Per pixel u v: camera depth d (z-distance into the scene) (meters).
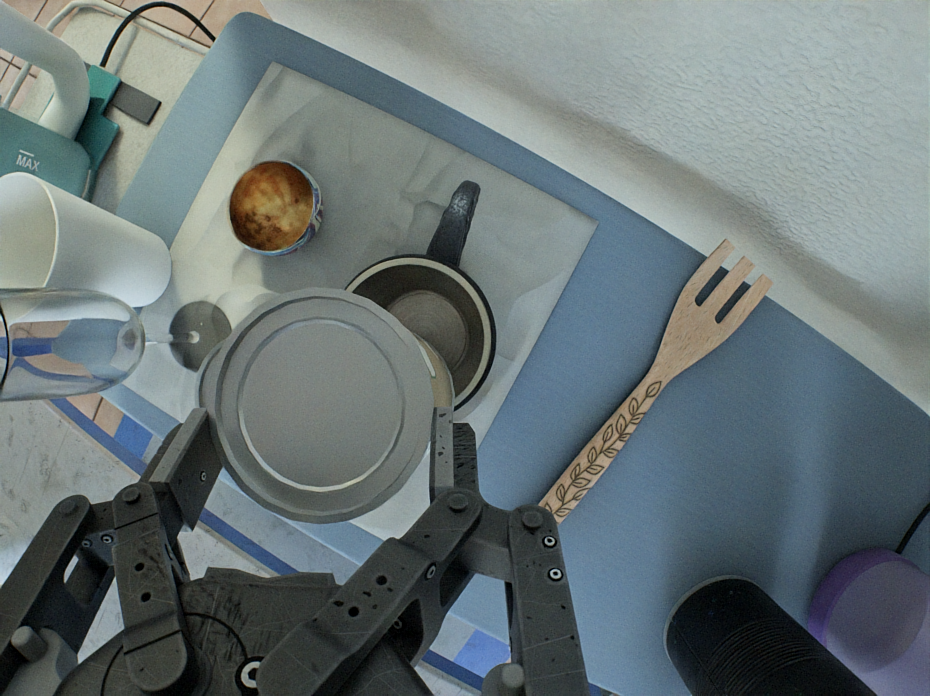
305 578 0.110
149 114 0.401
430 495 0.136
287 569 0.606
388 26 0.440
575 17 0.298
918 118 0.205
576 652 0.093
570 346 0.391
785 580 0.392
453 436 0.157
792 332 0.388
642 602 0.394
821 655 0.271
